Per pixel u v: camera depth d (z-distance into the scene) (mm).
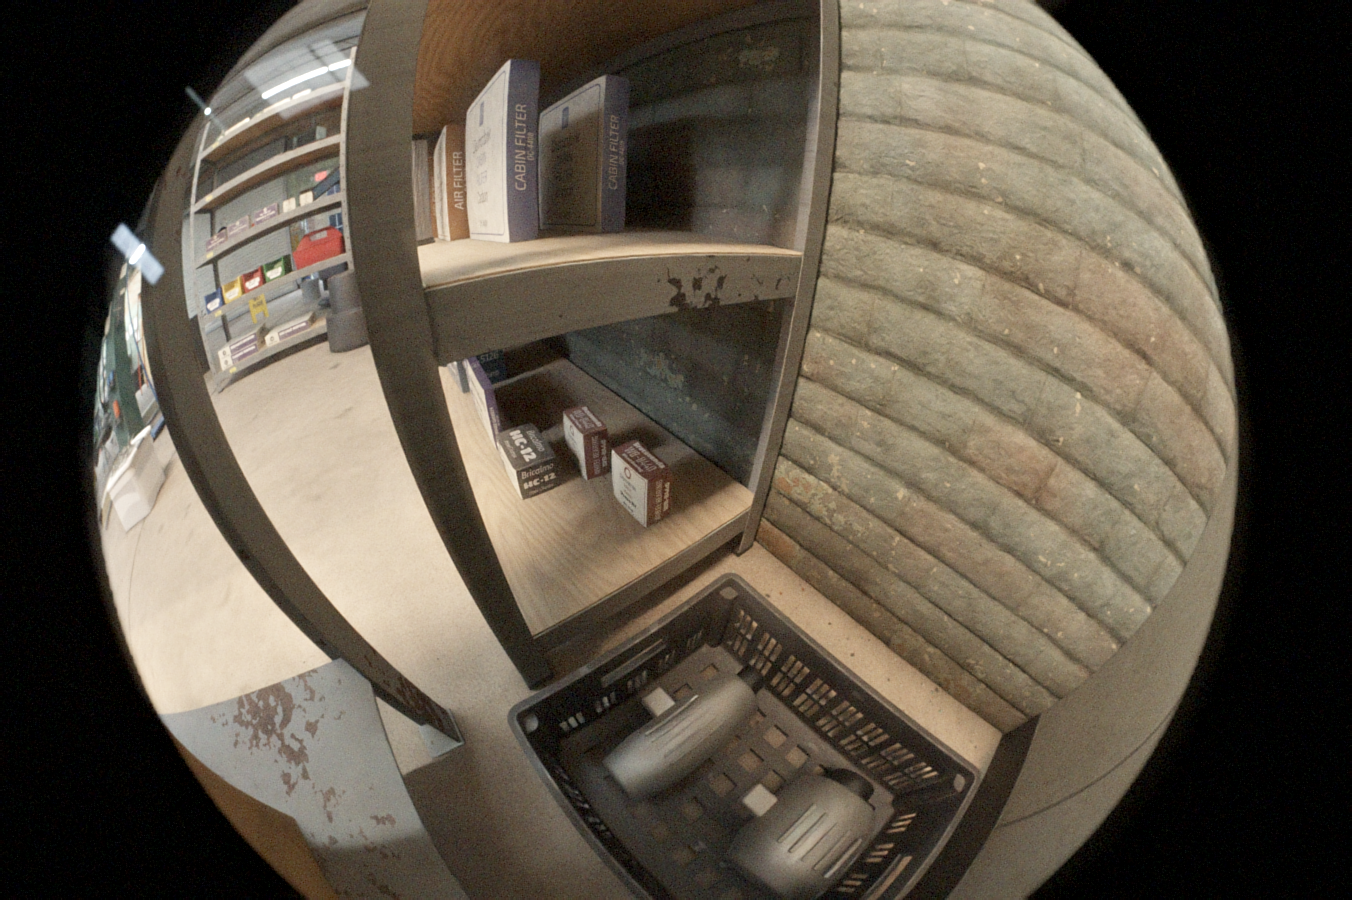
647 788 293
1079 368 204
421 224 519
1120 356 159
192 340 84
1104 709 124
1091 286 166
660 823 303
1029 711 279
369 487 731
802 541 587
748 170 425
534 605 429
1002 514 313
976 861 119
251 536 132
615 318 271
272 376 1293
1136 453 159
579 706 350
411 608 509
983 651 351
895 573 458
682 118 459
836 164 333
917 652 448
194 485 107
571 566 484
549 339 1157
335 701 199
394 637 459
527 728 280
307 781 121
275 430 893
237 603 384
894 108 245
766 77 335
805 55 277
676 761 309
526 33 329
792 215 410
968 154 214
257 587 436
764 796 276
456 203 499
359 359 1393
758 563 648
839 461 485
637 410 827
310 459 789
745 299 351
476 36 297
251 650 327
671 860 255
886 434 415
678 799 323
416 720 343
